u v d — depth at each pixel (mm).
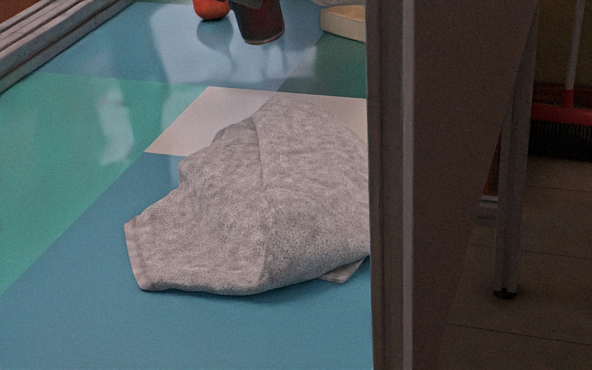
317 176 818
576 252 2070
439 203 594
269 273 726
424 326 586
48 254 813
